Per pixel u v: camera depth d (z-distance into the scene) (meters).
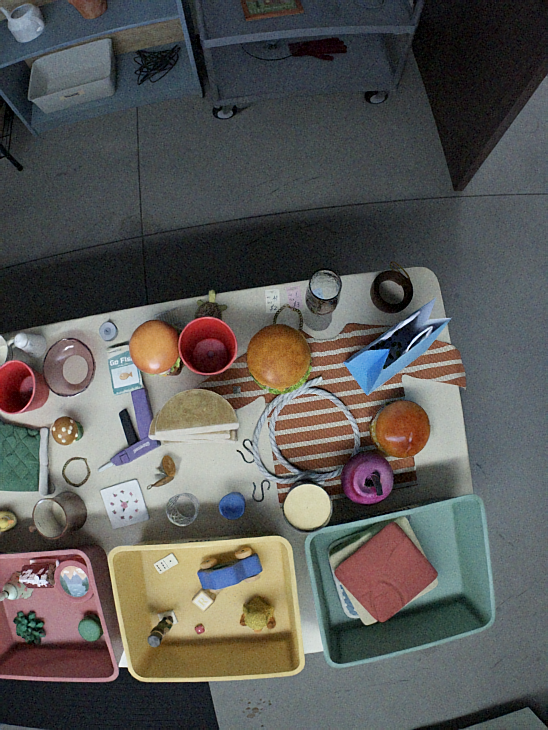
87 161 1.811
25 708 1.554
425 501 0.918
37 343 0.939
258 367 0.845
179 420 0.784
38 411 0.960
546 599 1.607
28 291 1.751
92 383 0.966
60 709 1.559
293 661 0.806
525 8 0.954
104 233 1.773
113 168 1.805
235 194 1.786
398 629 0.858
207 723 1.559
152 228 1.773
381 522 0.913
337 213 1.775
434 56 1.645
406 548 0.858
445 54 1.541
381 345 0.956
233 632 0.905
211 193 1.787
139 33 1.682
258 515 0.936
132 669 0.776
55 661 0.838
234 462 0.947
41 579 0.847
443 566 0.917
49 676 0.774
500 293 1.740
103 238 1.771
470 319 1.729
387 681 1.581
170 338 0.876
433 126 1.821
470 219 1.773
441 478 0.941
